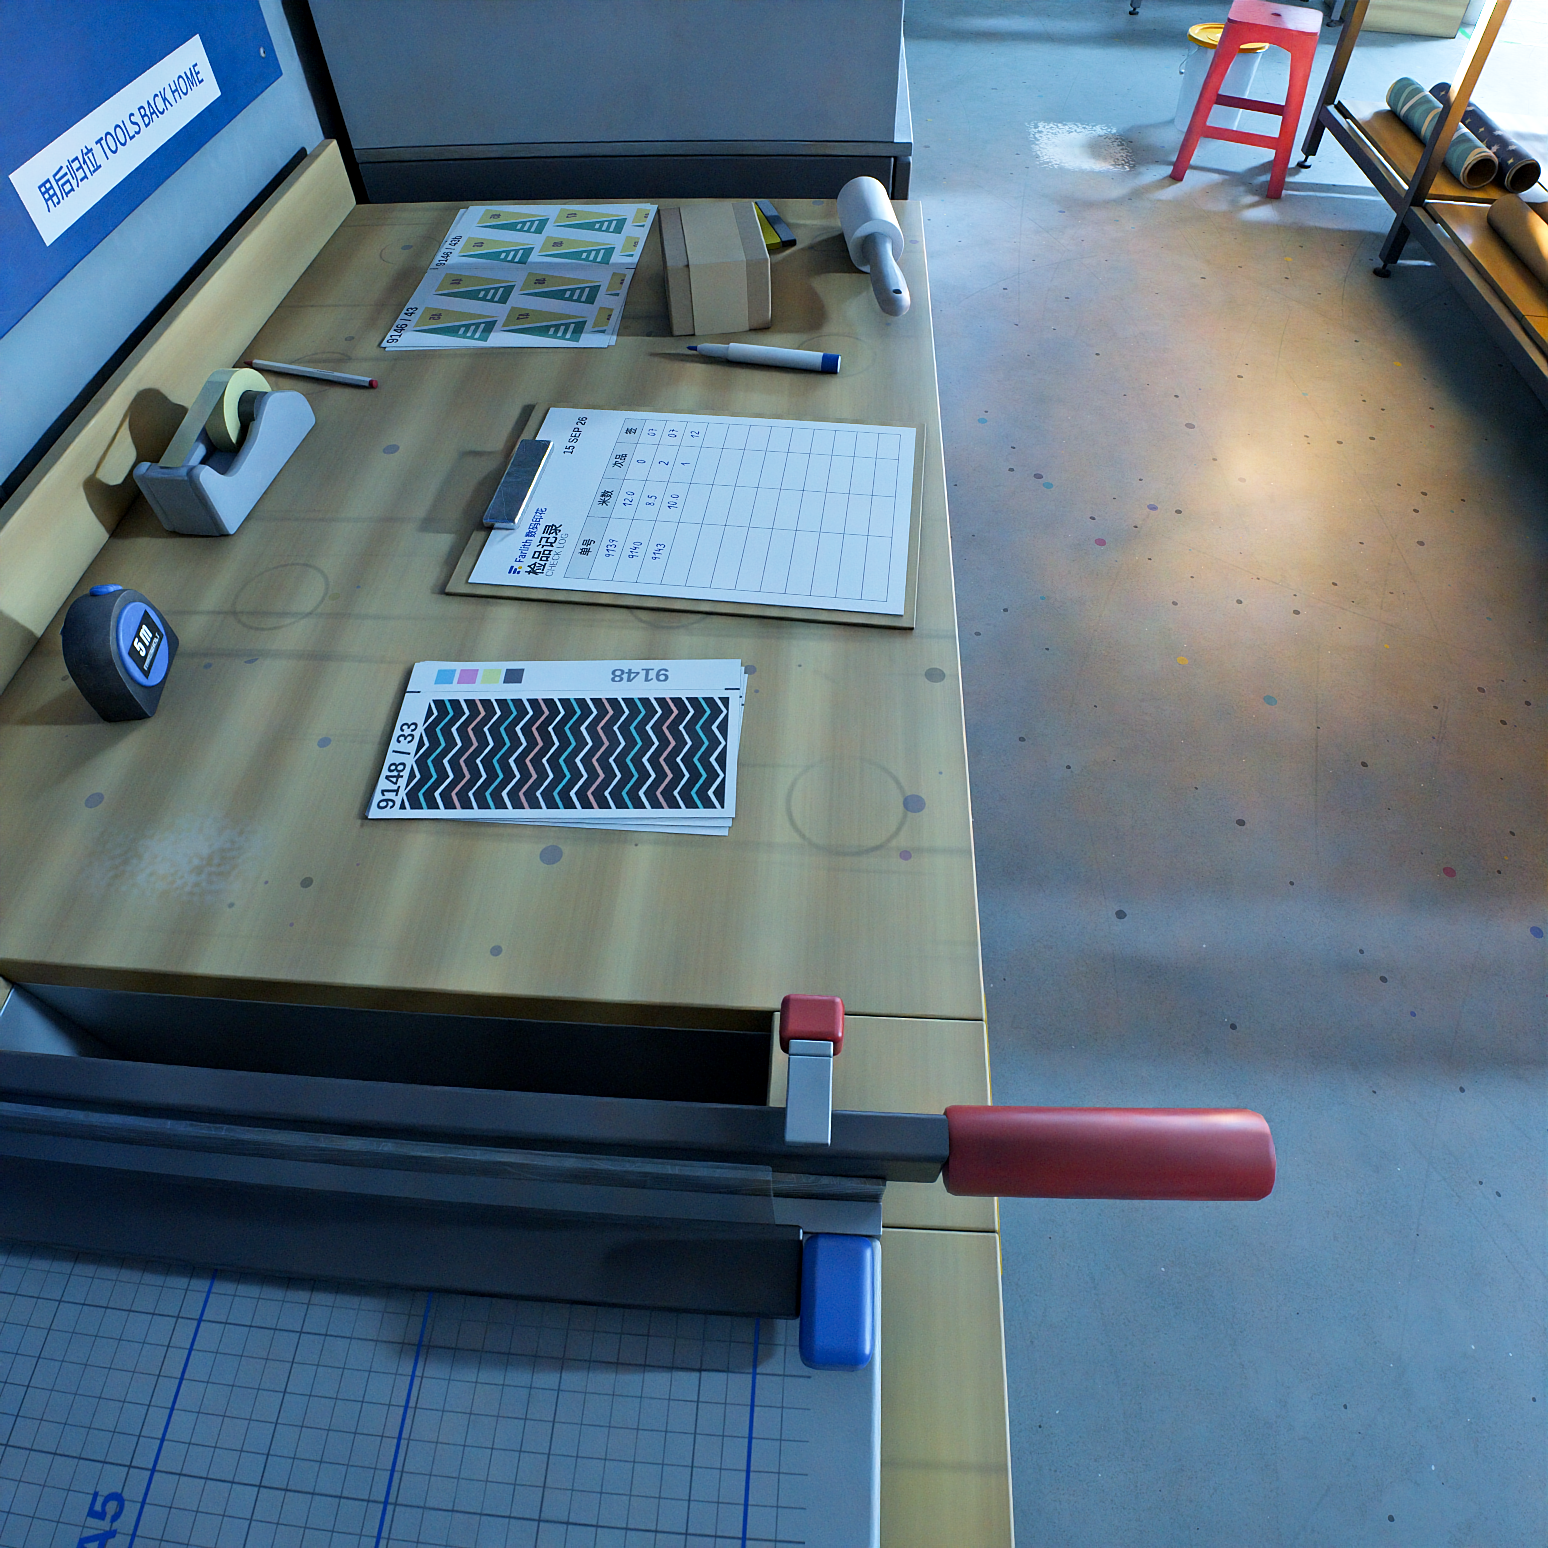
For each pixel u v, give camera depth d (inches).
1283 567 75.36
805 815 21.36
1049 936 56.70
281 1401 12.96
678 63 37.81
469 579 25.90
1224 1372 43.06
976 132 128.98
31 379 26.07
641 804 21.52
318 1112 13.67
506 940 19.67
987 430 86.63
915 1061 18.02
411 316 34.74
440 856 20.89
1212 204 115.10
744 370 32.04
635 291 35.46
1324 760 63.97
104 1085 13.94
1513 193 98.75
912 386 31.31
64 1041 22.03
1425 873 58.61
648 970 19.22
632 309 34.66
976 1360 15.05
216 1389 13.06
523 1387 13.09
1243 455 84.14
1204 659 69.58
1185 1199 13.13
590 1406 12.96
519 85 38.71
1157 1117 13.30
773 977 19.09
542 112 39.53
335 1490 12.35
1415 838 60.15
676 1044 20.51
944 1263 15.93
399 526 27.57
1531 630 70.99
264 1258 13.47
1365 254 107.48
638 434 29.69
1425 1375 42.53
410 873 20.65
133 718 23.19
